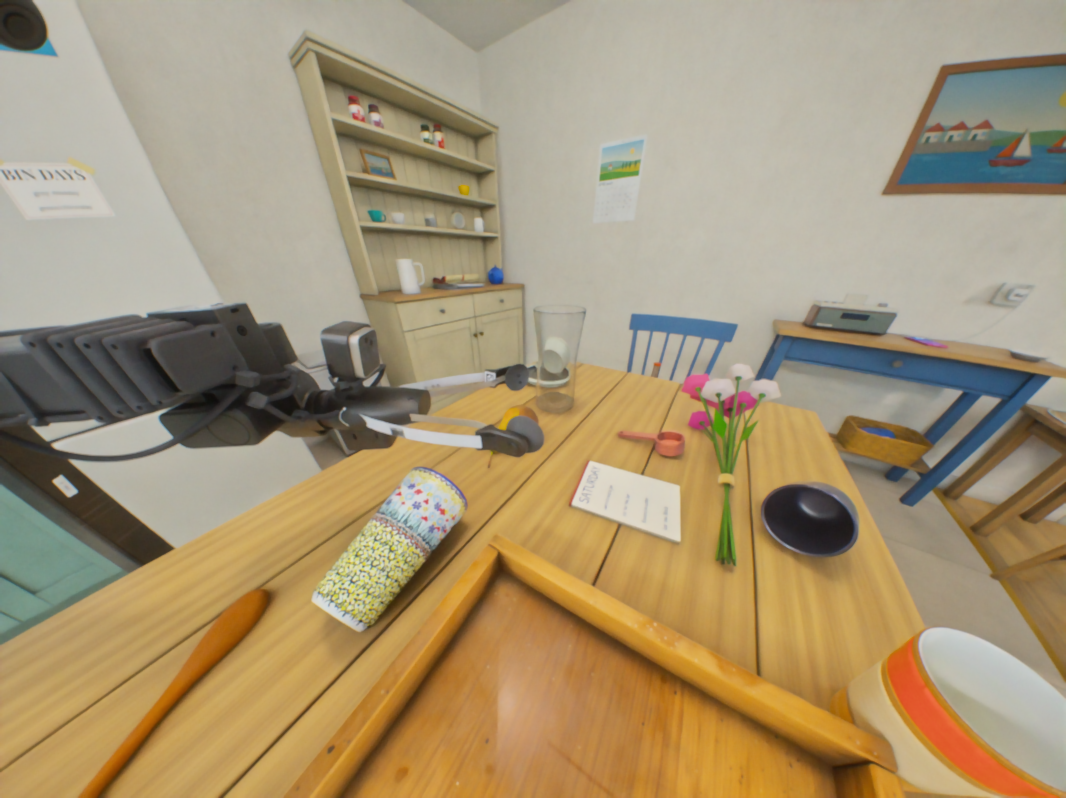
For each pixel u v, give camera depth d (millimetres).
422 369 1769
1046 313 941
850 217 1164
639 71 1345
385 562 240
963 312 1080
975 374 967
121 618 243
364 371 246
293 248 1356
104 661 213
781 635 238
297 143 1230
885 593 264
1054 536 1071
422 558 271
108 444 705
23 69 435
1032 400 1053
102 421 152
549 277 2204
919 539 1100
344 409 257
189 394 169
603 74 1432
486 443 231
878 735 153
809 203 1221
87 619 240
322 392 274
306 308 1486
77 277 585
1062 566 951
